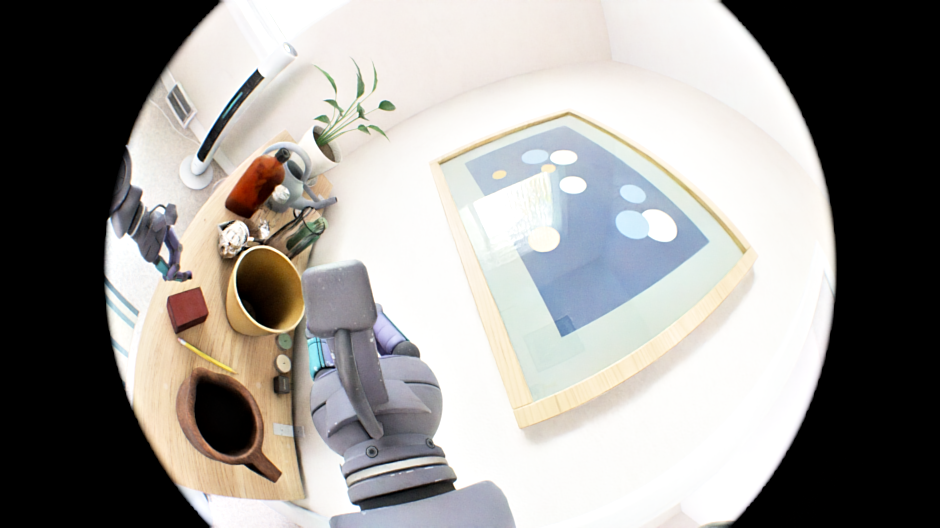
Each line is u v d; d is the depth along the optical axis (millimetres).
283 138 551
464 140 634
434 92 1011
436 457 53
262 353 305
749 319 141
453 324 321
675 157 331
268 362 310
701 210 242
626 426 171
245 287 295
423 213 489
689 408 143
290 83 659
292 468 215
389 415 60
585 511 126
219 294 247
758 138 221
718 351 155
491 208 401
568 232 319
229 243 258
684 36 295
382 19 584
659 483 103
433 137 740
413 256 425
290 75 623
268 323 316
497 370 265
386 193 613
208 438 95
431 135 761
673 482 92
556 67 961
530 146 476
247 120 666
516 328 273
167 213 61
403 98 990
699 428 121
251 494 97
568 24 728
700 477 74
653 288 228
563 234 320
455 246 401
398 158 741
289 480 188
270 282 328
